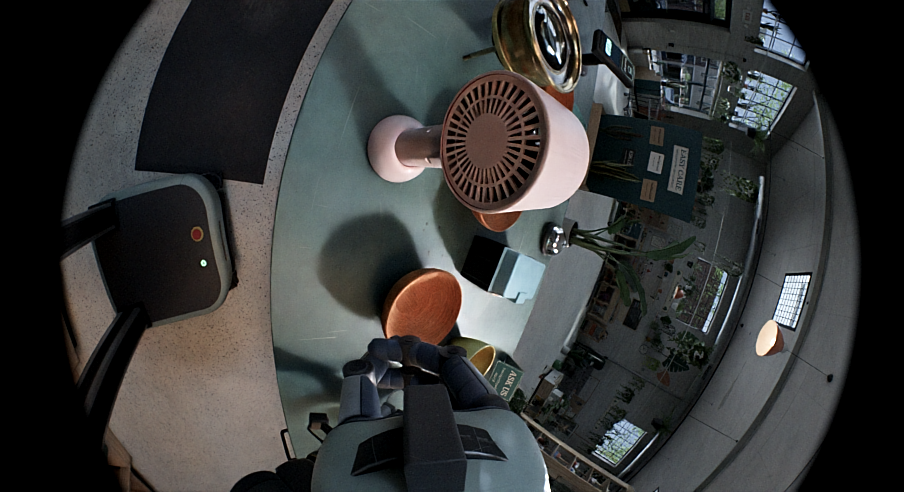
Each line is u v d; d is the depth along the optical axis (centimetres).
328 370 26.3
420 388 6.6
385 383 14.5
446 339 42.2
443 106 24.6
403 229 27.7
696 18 134.7
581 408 756.3
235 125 52.8
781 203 210.4
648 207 172.8
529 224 48.4
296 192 17.6
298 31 50.8
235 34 33.5
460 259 36.9
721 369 367.4
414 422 5.1
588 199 343.0
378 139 19.5
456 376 11.3
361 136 19.9
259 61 47.2
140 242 25.9
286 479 11.4
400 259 29.0
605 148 200.5
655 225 618.2
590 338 720.8
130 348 18.6
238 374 80.7
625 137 178.2
